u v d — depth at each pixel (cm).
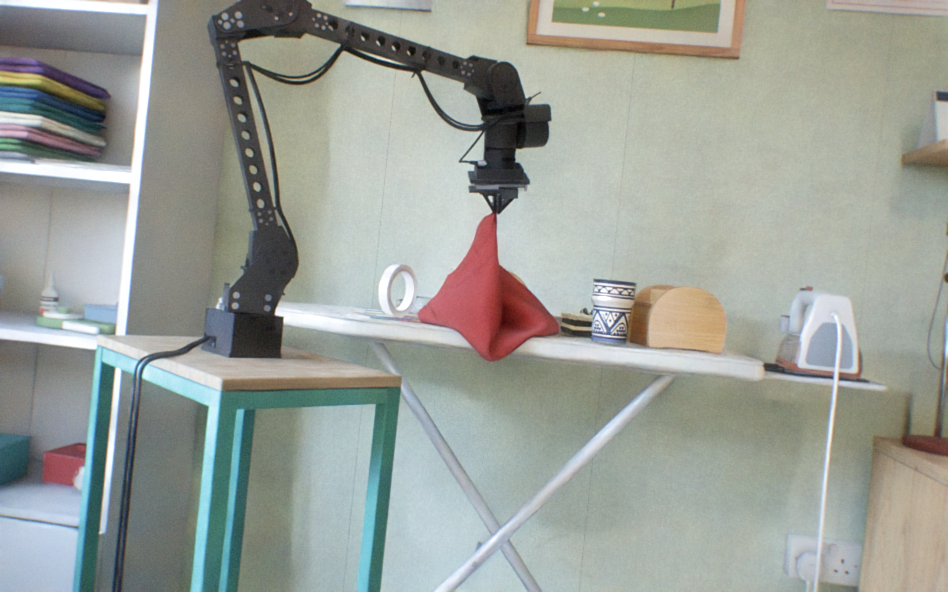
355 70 186.1
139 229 153.6
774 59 175.7
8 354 192.2
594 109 180.1
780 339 175.6
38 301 191.4
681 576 177.9
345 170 186.4
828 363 137.9
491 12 182.6
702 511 177.4
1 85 163.2
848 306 137.6
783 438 175.5
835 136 174.3
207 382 104.5
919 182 172.4
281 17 123.9
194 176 174.3
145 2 158.7
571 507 180.6
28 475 178.1
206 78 175.1
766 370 144.8
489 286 141.8
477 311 139.5
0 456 167.8
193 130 171.6
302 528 187.5
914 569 144.7
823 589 174.6
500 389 182.4
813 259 174.8
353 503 186.1
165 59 156.7
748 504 176.3
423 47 135.6
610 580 179.6
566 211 180.7
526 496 181.7
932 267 172.1
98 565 151.8
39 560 152.0
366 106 185.8
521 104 142.6
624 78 179.3
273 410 188.3
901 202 172.8
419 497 184.4
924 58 172.3
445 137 183.8
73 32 172.8
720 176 177.0
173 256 168.4
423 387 184.3
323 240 187.0
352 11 186.2
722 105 177.0
